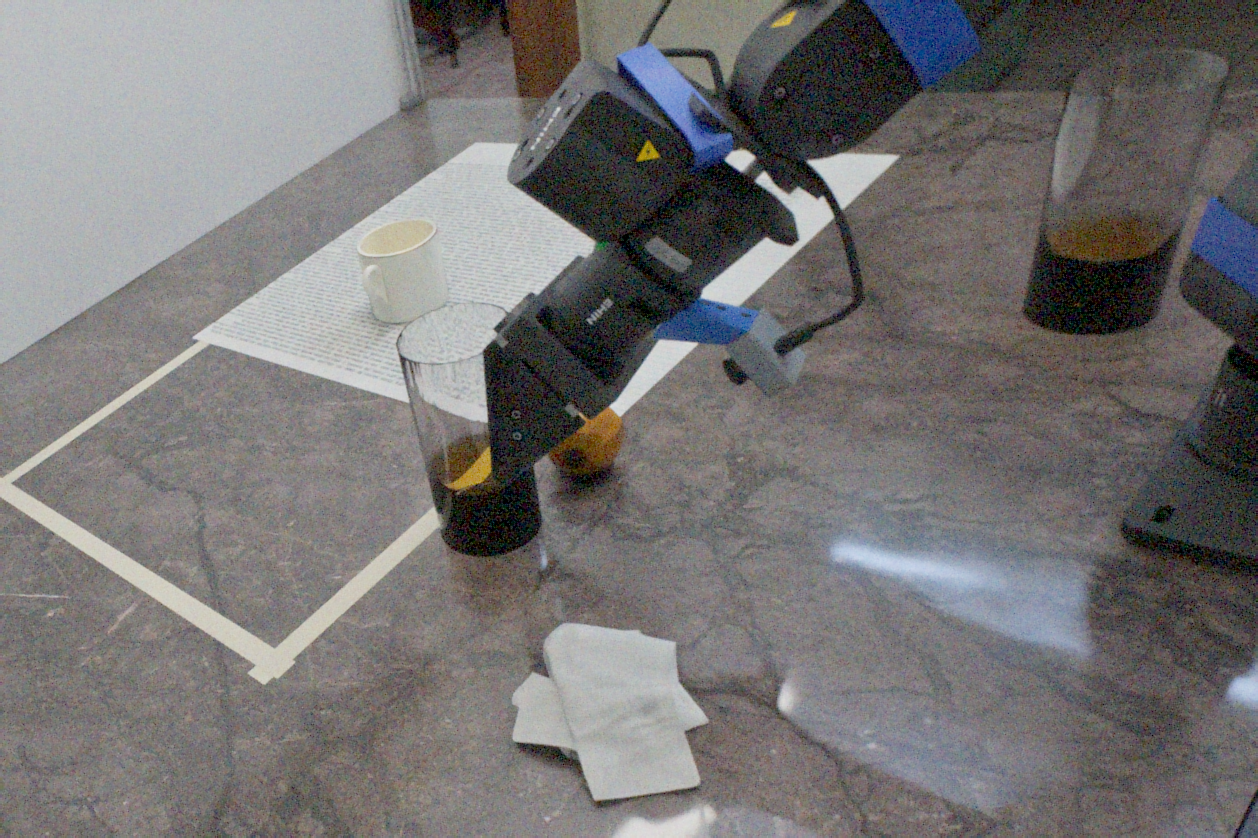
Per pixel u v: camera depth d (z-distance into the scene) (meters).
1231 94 0.803
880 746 0.471
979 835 0.426
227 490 0.821
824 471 0.622
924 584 0.533
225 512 0.798
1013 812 0.429
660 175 0.455
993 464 0.583
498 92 3.758
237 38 1.250
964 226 0.778
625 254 0.497
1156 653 0.463
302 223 1.235
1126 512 0.517
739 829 0.462
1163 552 0.503
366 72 1.400
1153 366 0.602
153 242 1.270
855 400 0.663
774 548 0.586
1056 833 0.417
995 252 0.740
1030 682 0.472
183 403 0.965
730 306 0.515
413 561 0.679
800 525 0.594
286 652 0.650
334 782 0.556
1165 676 0.454
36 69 1.101
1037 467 0.571
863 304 0.742
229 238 1.276
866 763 0.467
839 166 0.914
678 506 0.639
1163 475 0.527
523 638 0.594
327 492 0.774
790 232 0.474
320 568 0.705
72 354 1.146
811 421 0.661
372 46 1.392
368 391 0.872
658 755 0.495
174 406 0.967
